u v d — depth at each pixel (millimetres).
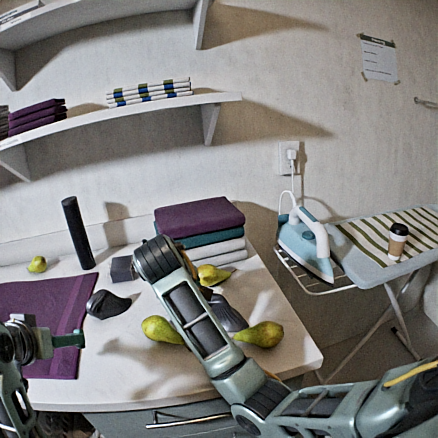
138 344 588
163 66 792
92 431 976
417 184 1210
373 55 888
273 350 550
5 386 227
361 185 1131
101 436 946
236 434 644
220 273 753
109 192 926
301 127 972
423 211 1067
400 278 1476
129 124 848
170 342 570
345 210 1165
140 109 605
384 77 937
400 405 187
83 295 740
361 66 905
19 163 739
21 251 908
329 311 1417
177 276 448
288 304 668
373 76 929
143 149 893
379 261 800
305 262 830
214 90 860
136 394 469
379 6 788
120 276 786
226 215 791
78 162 858
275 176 1031
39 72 692
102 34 696
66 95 755
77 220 795
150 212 988
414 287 1569
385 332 1557
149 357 555
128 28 708
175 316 475
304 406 330
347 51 870
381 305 1533
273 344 532
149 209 983
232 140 944
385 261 795
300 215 862
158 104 609
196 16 671
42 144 799
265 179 1028
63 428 1009
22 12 458
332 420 252
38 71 690
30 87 705
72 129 808
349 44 858
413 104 1018
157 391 477
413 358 1312
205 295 526
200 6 600
